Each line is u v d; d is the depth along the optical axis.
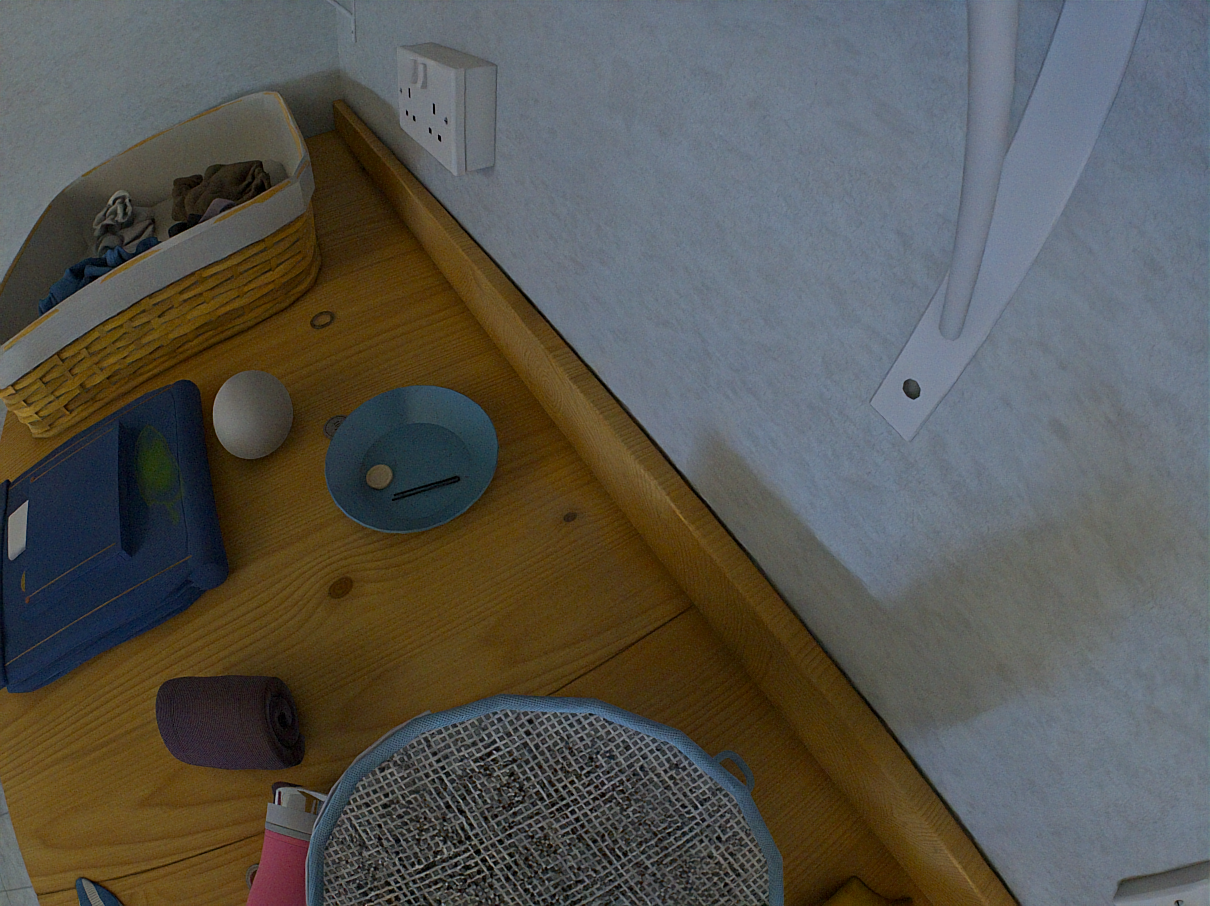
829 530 0.233
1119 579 0.110
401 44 0.413
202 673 0.258
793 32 0.133
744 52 0.154
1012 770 0.166
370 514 0.332
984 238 0.088
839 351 0.189
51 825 0.144
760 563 0.291
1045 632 0.142
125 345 0.346
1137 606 0.104
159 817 0.190
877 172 0.140
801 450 0.230
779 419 0.234
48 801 0.155
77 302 0.272
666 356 0.288
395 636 0.300
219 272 0.375
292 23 0.554
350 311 0.463
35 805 0.145
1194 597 0.082
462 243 0.440
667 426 0.317
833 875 0.232
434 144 0.352
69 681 0.218
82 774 0.183
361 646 0.292
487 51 0.293
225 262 0.369
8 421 0.328
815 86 0.140
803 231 0.178
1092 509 0.116
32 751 0.171
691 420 0.293
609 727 0.178
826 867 0.236
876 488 0.199
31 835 0.127
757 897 0.143
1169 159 0.056
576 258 0.322
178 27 0.417
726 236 0.212
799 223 0.178
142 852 0.170
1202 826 0.061
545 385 0.392
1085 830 0.125
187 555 0.269
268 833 0.177
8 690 0.178
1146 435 0.093
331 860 0.132
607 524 0.364
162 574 0.256
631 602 0.333
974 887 0.175
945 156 0.117
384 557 0.329
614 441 0.335
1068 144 0.080
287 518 0.334
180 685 0.212
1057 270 0.103
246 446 0.321
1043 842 0.149
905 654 0.214
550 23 0.229
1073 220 0.092
